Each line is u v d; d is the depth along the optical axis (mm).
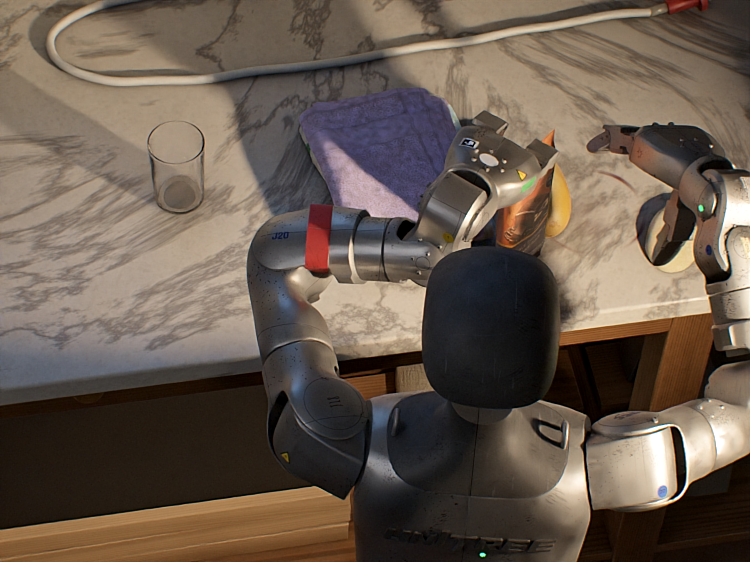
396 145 2270
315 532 2779
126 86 2361
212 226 2244
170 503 2722
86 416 2798
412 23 2435
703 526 2842
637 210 2279
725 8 2468
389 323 2176
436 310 1665
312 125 2278
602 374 2986
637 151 2039
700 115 2365
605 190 2294
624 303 2202
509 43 2421
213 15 2432
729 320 1949
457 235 1848
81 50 2391
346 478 1808
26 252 2215
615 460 1800
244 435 2789
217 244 2230
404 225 1924
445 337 1647
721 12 2464
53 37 2391
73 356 2137
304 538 2786
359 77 2381
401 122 2290
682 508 2858
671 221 2041
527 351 1638
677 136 2036
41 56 2383
